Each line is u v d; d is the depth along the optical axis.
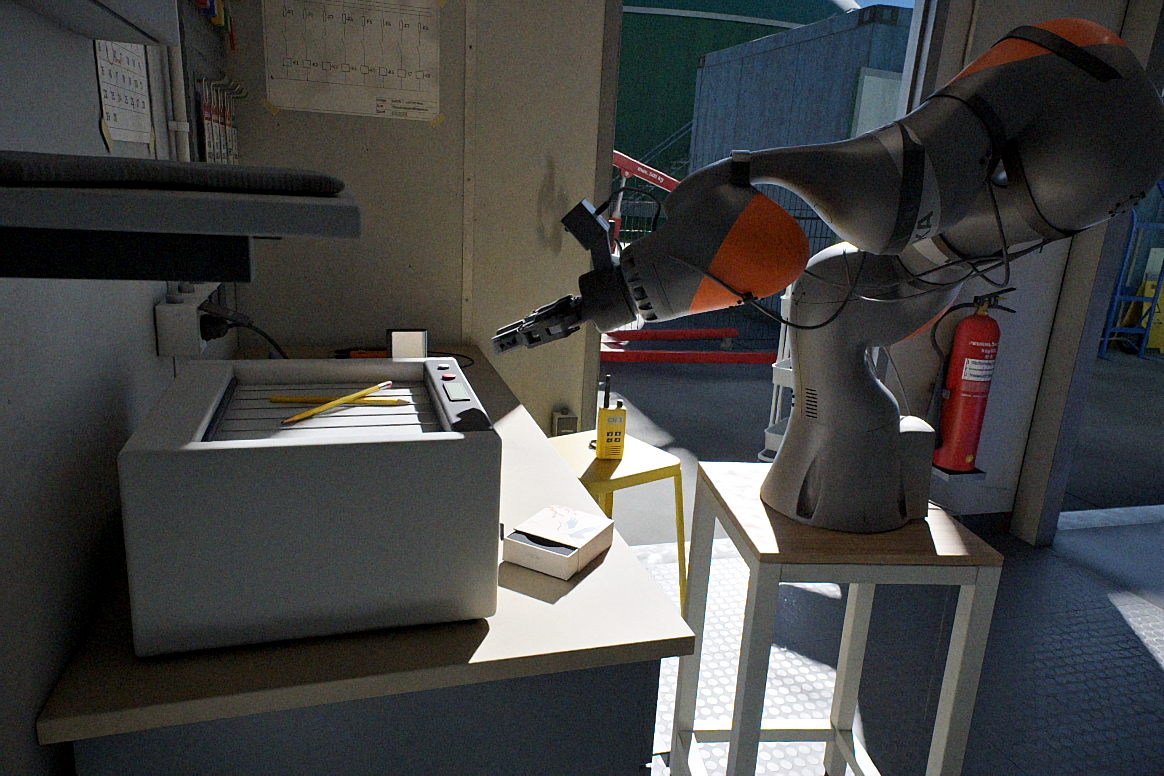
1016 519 3.015
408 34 2.012
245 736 0.777
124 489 0.733
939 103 0.859
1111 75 0.817
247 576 0.786
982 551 1.209
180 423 0.817
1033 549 2.914
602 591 0.961
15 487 0.670
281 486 0.772
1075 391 2.795
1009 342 2.815
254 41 1.924
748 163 0.870
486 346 2.284
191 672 0.774
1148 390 5.497
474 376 1.923
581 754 0.897
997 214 0.902
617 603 0.936
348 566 0.813
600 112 2.195
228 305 1.926
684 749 1.583
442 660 0.811
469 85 2.082
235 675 0.773
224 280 0.374
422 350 1.688
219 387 0.951
